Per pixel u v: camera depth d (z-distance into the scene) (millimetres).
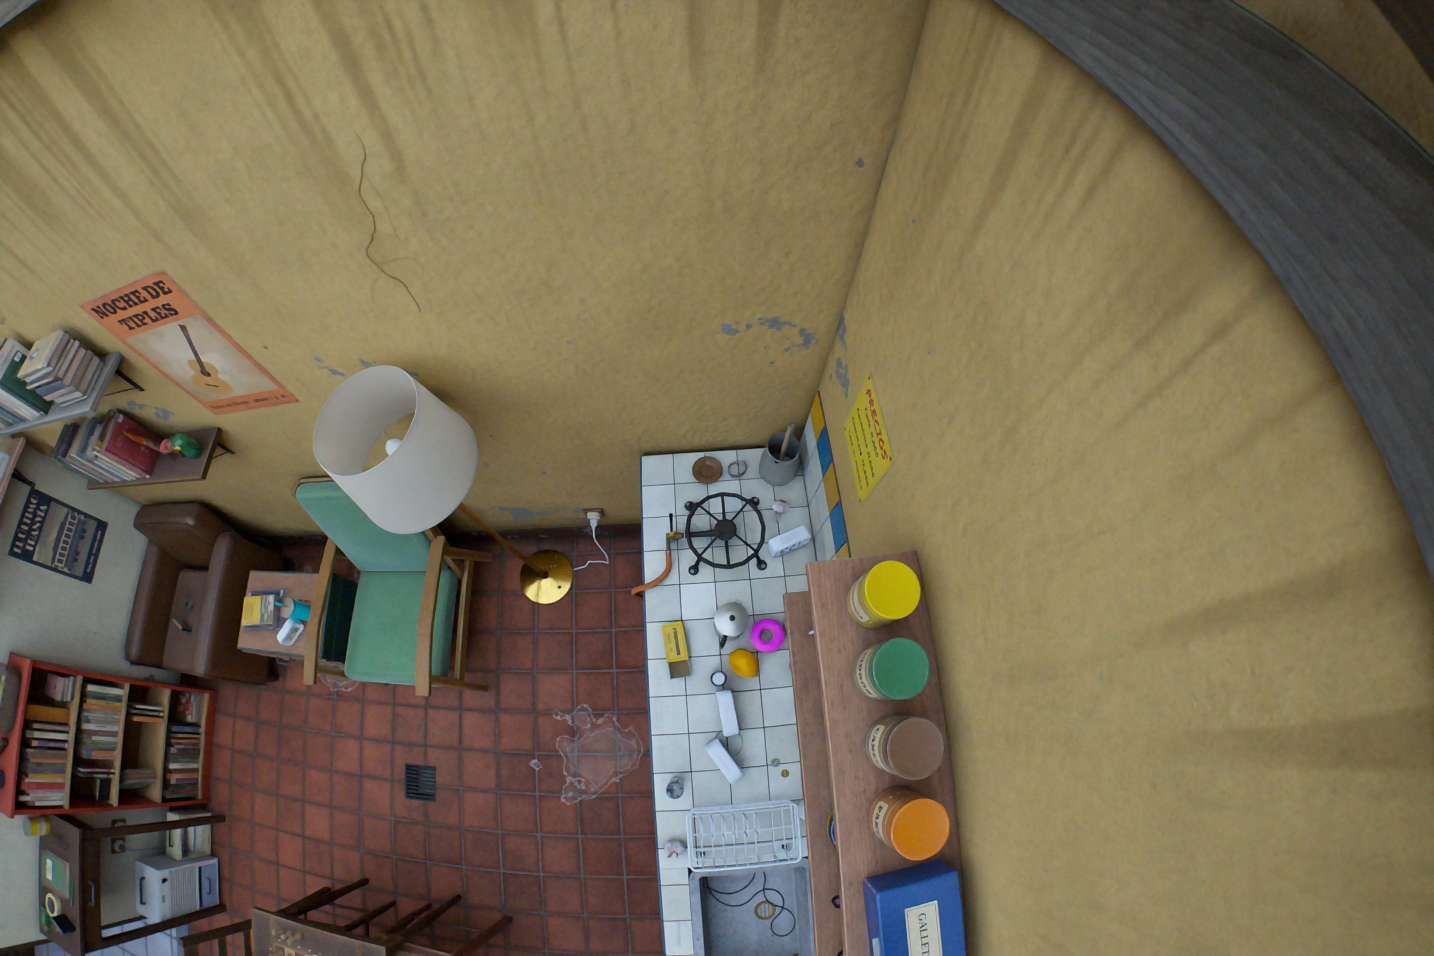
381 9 485
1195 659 279
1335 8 102
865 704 741
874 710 736
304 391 1271
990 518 612
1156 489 332
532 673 2280
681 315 1175
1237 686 236
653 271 1041
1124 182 319
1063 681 448
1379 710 127
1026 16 330
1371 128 100
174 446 1213
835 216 927
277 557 2315
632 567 2518
